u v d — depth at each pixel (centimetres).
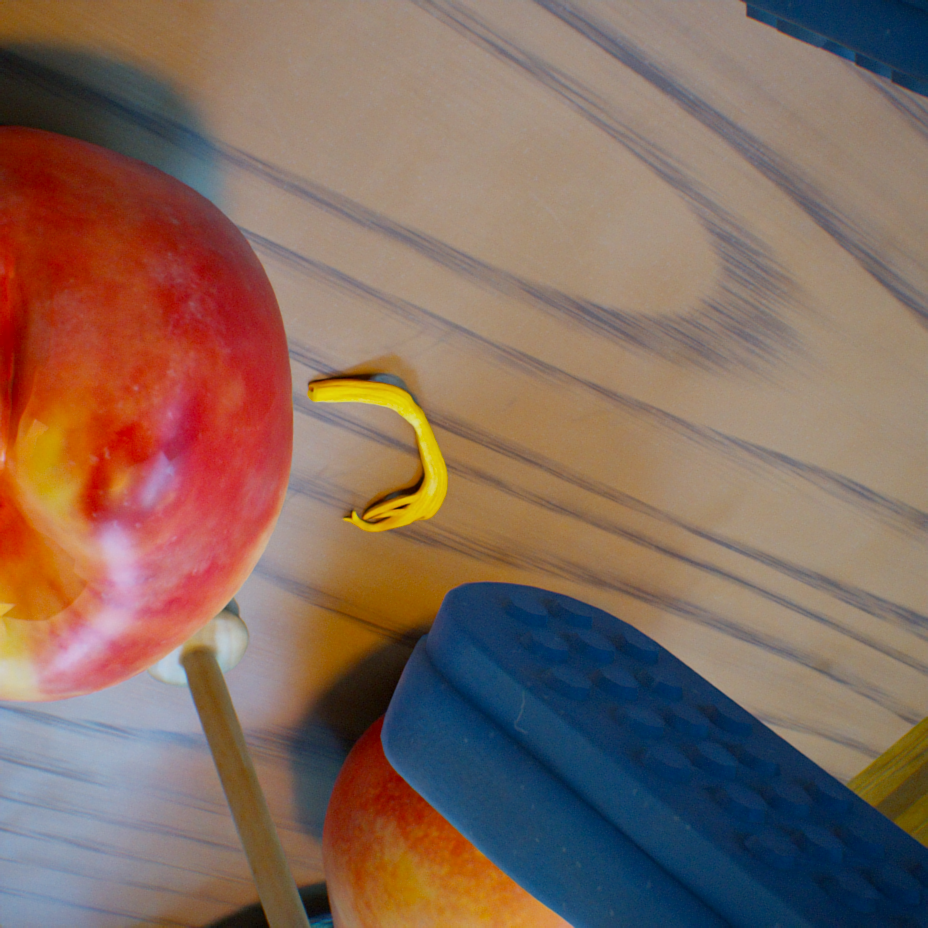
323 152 32.8
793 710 50.0
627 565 43.4
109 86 30.4
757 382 40.6
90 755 41.7
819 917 9.6
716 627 46.2
